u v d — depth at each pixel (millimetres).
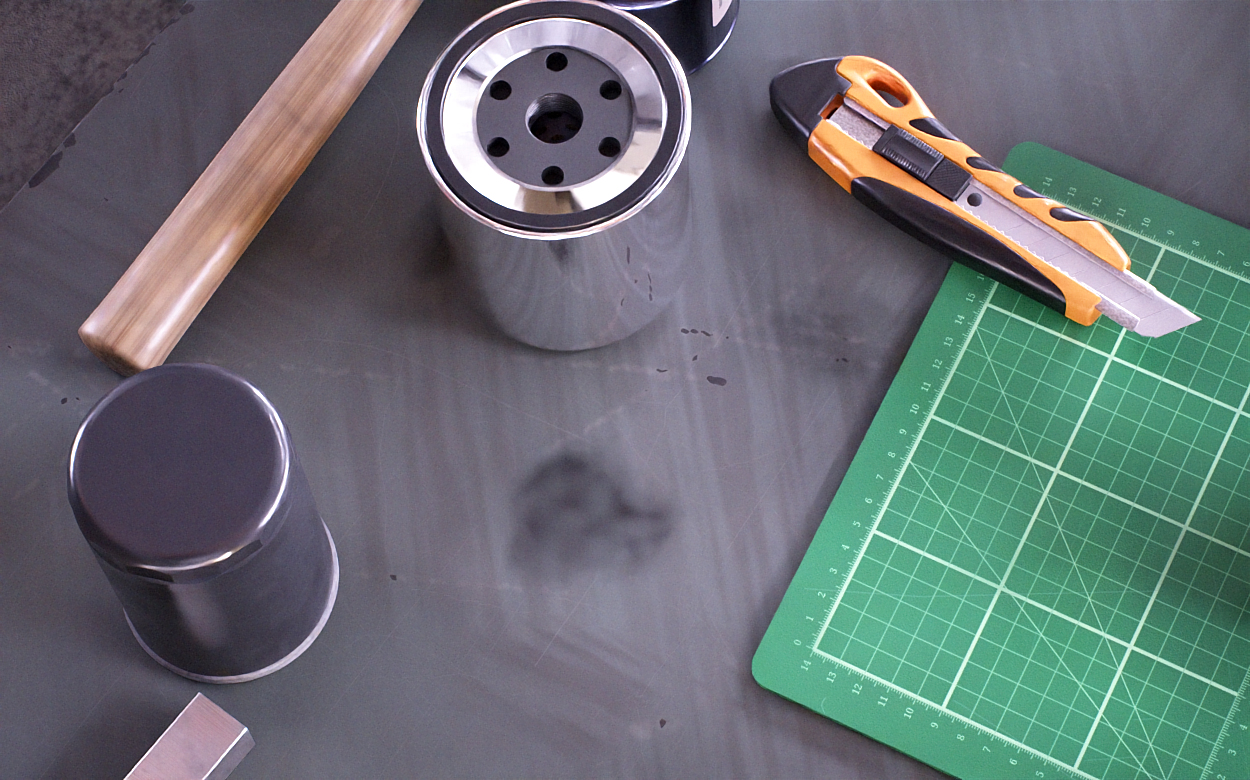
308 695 1122
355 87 1200
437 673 1123
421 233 1194
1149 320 1146
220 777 1104
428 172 1205
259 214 1179
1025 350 1161
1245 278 1170
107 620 1136
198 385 1047
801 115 1190
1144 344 1160
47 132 1929
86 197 1206
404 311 1181
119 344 1154
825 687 1112
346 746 1113
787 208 1192
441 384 1169
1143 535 1130
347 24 1202
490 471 1154
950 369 1159
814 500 1144
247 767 1112
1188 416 1148
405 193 1201
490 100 1103
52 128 1930
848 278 1179
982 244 1162
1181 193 1188
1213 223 1179
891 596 1125
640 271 1127
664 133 1091
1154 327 1145
